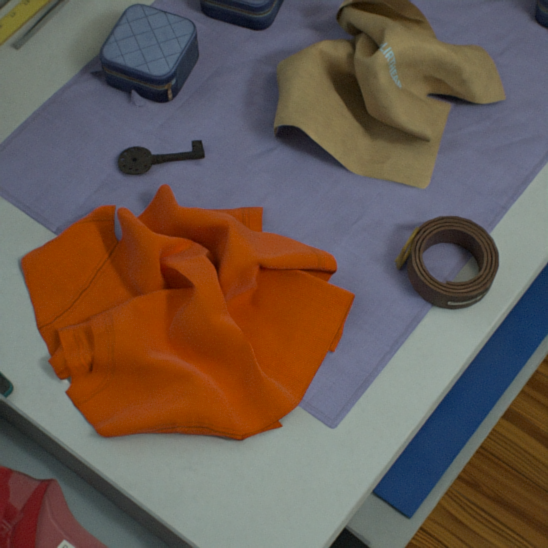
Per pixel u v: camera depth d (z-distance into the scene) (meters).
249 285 1.434
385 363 1.412
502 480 2.147
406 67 1.523
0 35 1.650
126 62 1.564
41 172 1.548
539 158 1.545
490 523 2.110
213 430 1.357
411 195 1.522
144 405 1.378
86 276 1.472
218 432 1.357
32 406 1.394
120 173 1.544
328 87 1.553
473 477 2.151
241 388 1.390
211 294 1.393
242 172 1.542
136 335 1.400
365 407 1.387
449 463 1.973
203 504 1.335
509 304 1.449
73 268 1.476
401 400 1.390
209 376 1.399
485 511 2.121
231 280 1.413
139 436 1.375
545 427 2.194
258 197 1.524
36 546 1.303
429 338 1.427
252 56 1.631
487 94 1.556
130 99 1.600
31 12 1.669
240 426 1.365
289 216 1.510
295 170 1.543
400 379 1.403
